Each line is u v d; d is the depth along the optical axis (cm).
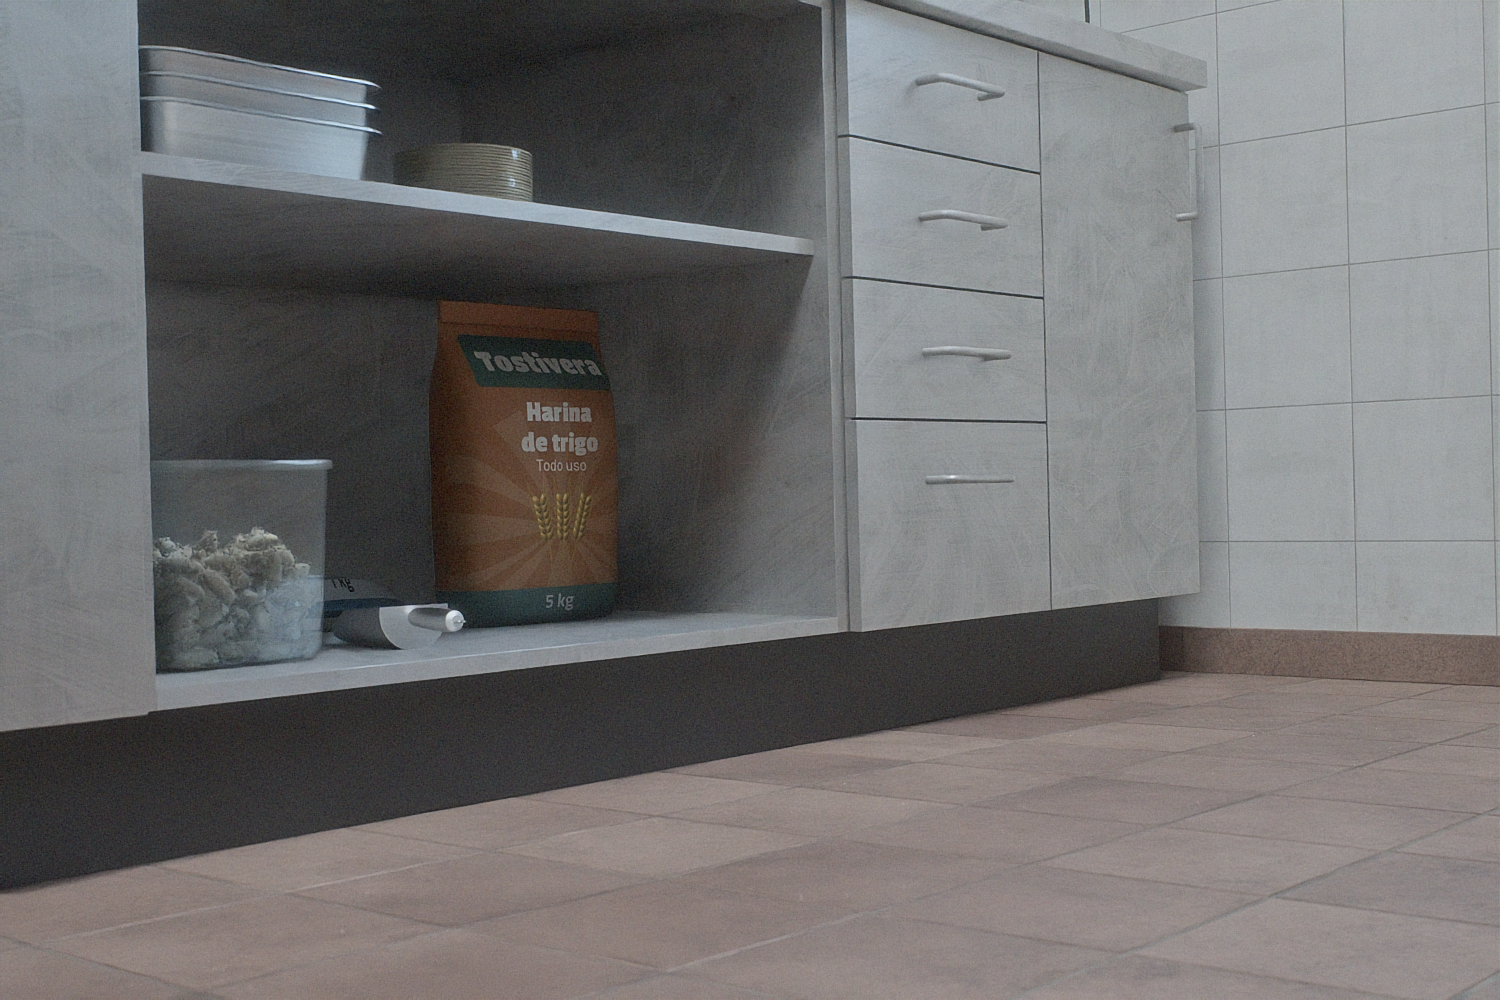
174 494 223.5
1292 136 277.8
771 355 220.8
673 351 231.3
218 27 223.6
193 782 158.5
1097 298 254.7
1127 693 262.2
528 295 248.5
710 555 228.0
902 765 199.8
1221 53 285.0
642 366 234.9
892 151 220.8
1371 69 269.6
